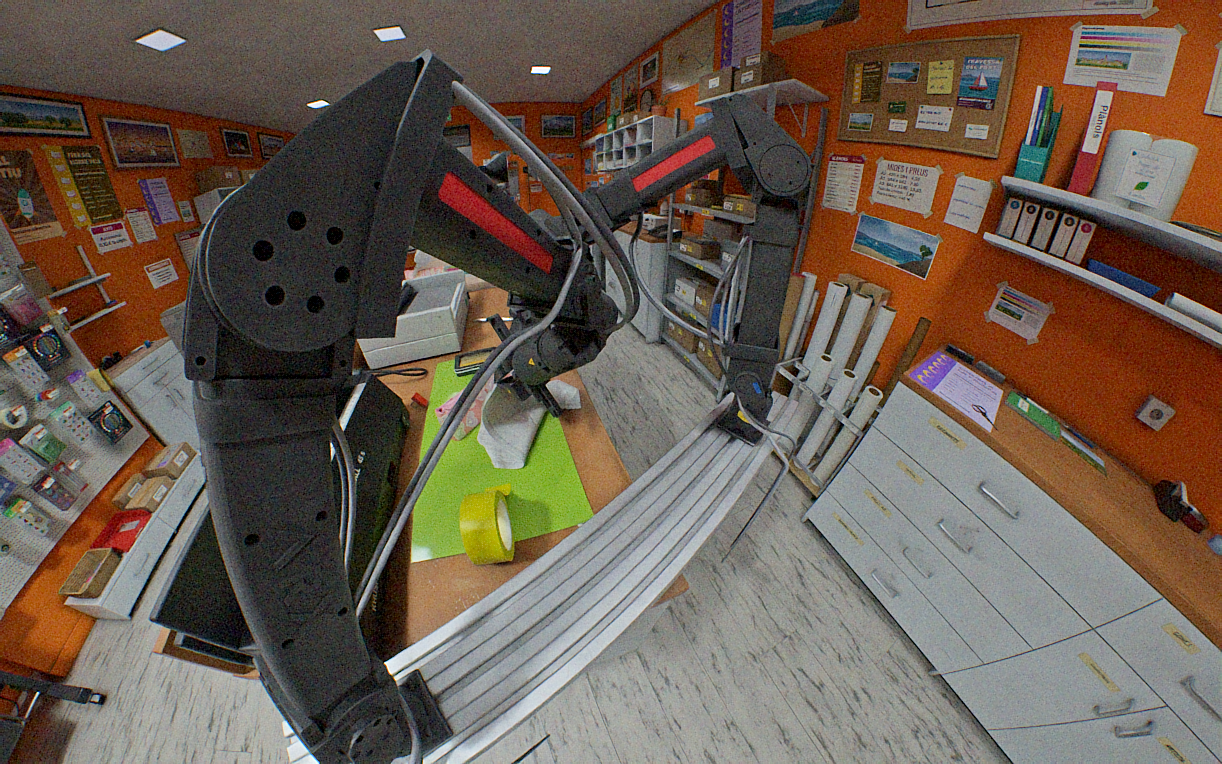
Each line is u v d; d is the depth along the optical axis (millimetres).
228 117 1234
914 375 697
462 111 3680
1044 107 259
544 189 5001
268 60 898
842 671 625
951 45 463
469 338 770
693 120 2056
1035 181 356
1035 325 548
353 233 73
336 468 267
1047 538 294
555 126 4414
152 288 839
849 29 769
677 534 313
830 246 1367
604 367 2278
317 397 80
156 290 877
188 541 84
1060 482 302
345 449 148
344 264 73
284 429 68
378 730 73
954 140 633
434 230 124
